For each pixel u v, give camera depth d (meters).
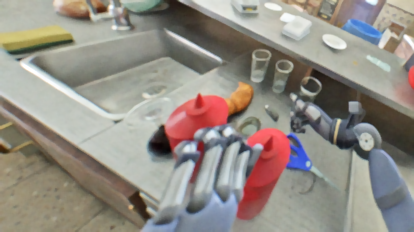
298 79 0.639
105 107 0.443
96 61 0.470
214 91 0.459
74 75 0.442
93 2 0.529
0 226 0.560
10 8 0.449
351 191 0.357
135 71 0.561
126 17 0.521
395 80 0.603
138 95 0.499
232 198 0.142
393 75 0.635
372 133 0.319
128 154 0.289
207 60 0.594
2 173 0.648
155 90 0.529
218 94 0.456
